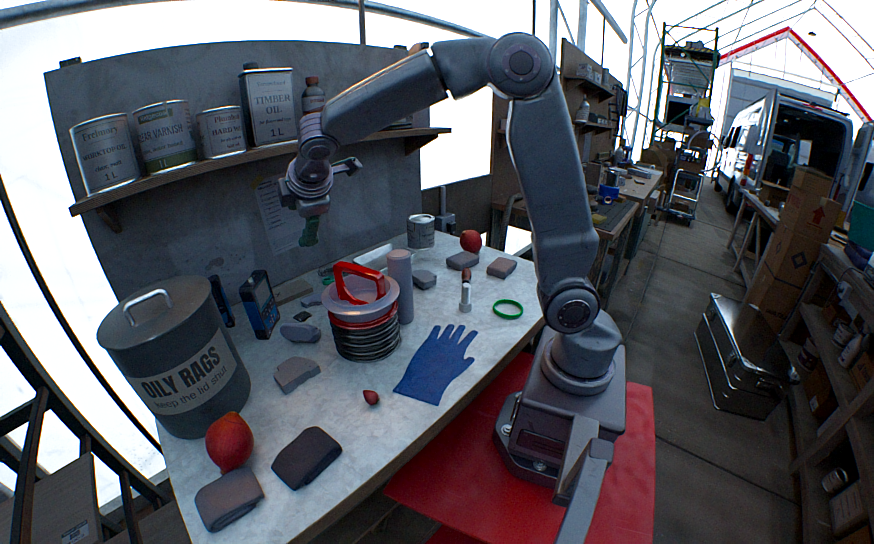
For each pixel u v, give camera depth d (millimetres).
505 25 1629
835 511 508
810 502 615
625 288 2441
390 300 537
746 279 2300
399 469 492
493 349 595
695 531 803
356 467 386
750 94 7934
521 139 294
